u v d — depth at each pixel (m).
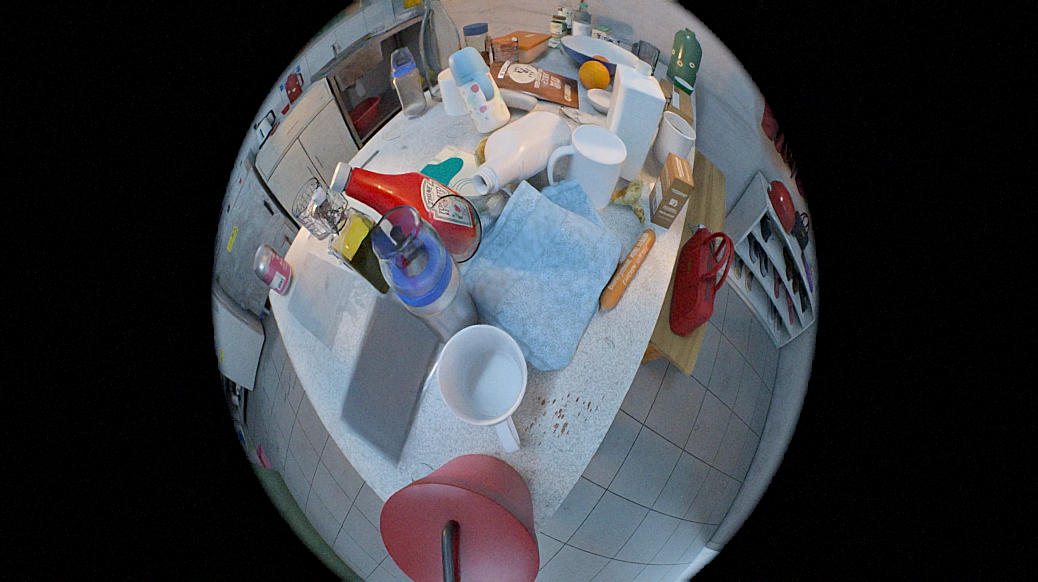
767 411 0.802
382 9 0.826
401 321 0.337
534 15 0.850
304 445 0.879
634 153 0.342
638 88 0.242
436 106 0.505
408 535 0.128
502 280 0.319
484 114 0.396
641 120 0.283
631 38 0.695
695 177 0.794
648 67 0.222
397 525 0.131
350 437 0.281
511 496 0.178
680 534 0.669
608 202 0.379
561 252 0.309
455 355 0.253
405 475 0.268
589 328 0.326
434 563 0.119
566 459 0.275
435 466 0.274
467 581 0.113
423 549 0.124
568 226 0.299
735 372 0.946
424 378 0.312
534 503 0.256
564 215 0.301
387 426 0.290
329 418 0.289
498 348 0.302
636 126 0.297
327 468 0.853
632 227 0.373
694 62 0.419
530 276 0.326
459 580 0.113
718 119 0.700
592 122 0.462
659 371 0.998
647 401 0.960
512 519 0.137
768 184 0.624
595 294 0.313
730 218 1.025
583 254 0.308
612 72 0.478
